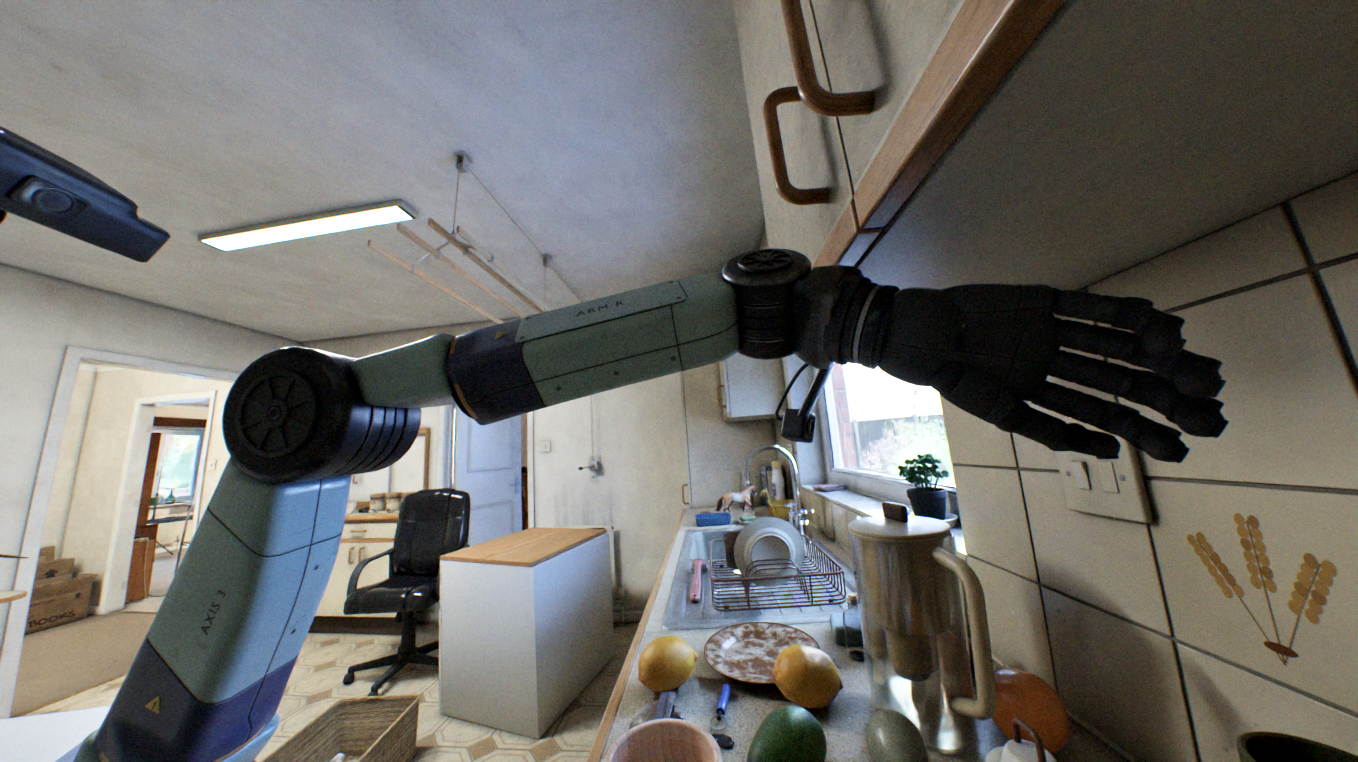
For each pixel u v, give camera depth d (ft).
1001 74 0.465
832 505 4.322
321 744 4.708
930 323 0.738
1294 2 0.370
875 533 1.536
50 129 3.705
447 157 4.833
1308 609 0.761
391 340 11.060
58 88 3.313
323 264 7.080
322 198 5.309
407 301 9.121
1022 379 0.747
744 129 4.783
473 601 5.974
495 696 5.580
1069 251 0.982
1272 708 0.821
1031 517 1.552
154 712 0.744
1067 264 1.067
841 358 0.890
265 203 5.265
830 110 0.734
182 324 8.416
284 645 0.909
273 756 4.090
